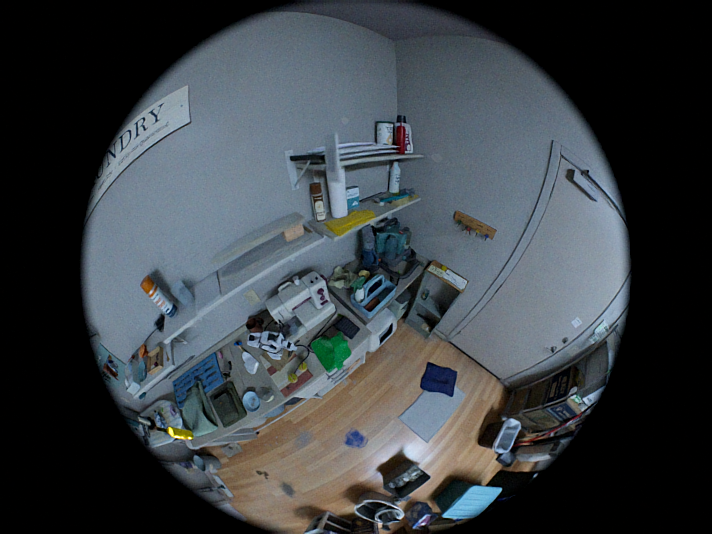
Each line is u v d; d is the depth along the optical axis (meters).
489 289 0.980
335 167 0.413
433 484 0.471
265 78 0.279
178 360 0.545
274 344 0.619
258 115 0.389
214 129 0.306
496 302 0.973
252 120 0.389
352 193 0.886
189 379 0.556
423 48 0.282
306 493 0.462
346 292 1.135
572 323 0.393
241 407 0.531
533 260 0.625
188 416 0.362
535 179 0.419
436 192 0.980
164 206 0.306
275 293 0.965
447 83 0.425
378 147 0.644
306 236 0.715
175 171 0.280
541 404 0.413
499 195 0.654
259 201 0.626
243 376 0.680
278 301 0.736
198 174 0.365
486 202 0.743
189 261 0.491
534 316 0.705
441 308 1.420
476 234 0.879
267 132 0.465
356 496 0.474
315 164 0.550
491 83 0.244
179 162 0.275
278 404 0.597
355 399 1.295
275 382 0.681
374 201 1.008
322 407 1.232
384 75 0.536
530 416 0.467
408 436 0.969
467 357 1.467
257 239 0.572
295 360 0.780
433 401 1.193
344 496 0.473
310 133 0.590
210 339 0.720
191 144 0.273
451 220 1.005
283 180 0.651
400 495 0.391
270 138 0.491
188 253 0.474
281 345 0.661
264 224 0.703
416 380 1.386
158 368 0.260
